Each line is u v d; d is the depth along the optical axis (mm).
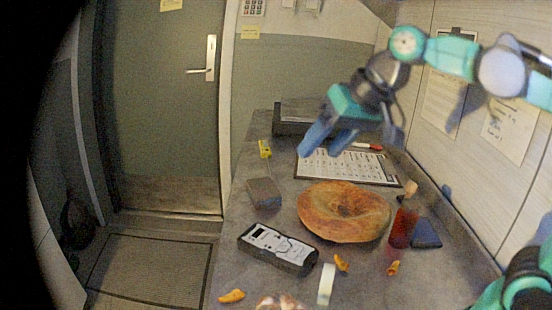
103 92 1290
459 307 457
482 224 574
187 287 1325
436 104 775
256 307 400
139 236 1556
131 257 1378
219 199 1857
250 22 1151
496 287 288
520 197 461
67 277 767
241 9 1106
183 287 1317
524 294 218
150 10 1128
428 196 780
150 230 1634
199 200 1832
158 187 1720
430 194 769
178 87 1427
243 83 1303
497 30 485
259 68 1280
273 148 954
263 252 504
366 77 289
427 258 576
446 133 728
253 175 781
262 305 396
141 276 1284
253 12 1099
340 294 469
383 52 270
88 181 1331
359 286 491
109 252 1343
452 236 652
